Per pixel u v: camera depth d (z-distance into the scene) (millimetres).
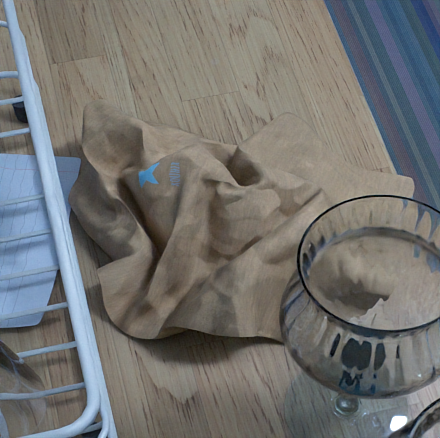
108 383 578
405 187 643
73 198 625
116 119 599
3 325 589
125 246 584
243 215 570
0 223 629
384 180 645
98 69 691
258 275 549
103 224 600
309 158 618
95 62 694
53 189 498
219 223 578
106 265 579
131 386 577
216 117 672
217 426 566
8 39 703
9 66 691
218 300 552
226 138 663
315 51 700
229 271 554
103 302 604
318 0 724
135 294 595
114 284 578
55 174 619
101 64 693
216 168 565
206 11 718
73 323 462
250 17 715
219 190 567
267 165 571
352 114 674
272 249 547
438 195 1698
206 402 573
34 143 511
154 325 587
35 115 519
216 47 701
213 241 584
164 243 594
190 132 665
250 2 722
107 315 599
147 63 694
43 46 700
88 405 443
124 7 719
